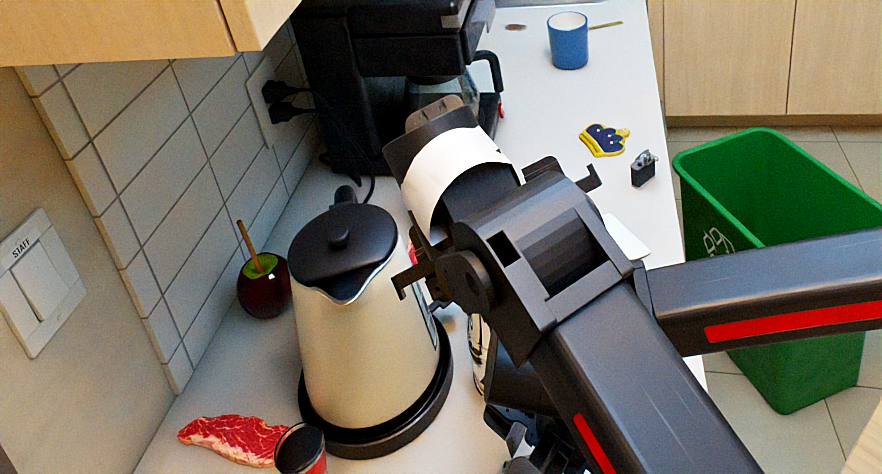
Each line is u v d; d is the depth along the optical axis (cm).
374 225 79.7
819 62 245.1
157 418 89.2
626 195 111.2
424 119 52.3
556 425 64.5
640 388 32.8
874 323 54.6
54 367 74.5
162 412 90.1
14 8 49.8
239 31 48.7
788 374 169.9
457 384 87.4
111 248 80.8
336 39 109.3
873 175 241.5
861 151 251.8
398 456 81.4
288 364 93.1
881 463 80.9
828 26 238.4
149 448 87.1
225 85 102.3
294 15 108.5
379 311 76.6
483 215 36.7
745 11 239.2
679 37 246.9
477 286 36.1
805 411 178.0
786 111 256.3
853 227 169.6
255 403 89.4
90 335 78.7
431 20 104.9
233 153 103.7
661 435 31.9
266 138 112.1
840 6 234.6
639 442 31.6
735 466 31.7
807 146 256.6
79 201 77.1
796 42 242.5
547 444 65.7
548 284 35.3
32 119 71.8
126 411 84.2
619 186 113.1
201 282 95.9
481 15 112.4
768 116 266.5
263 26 49.7
